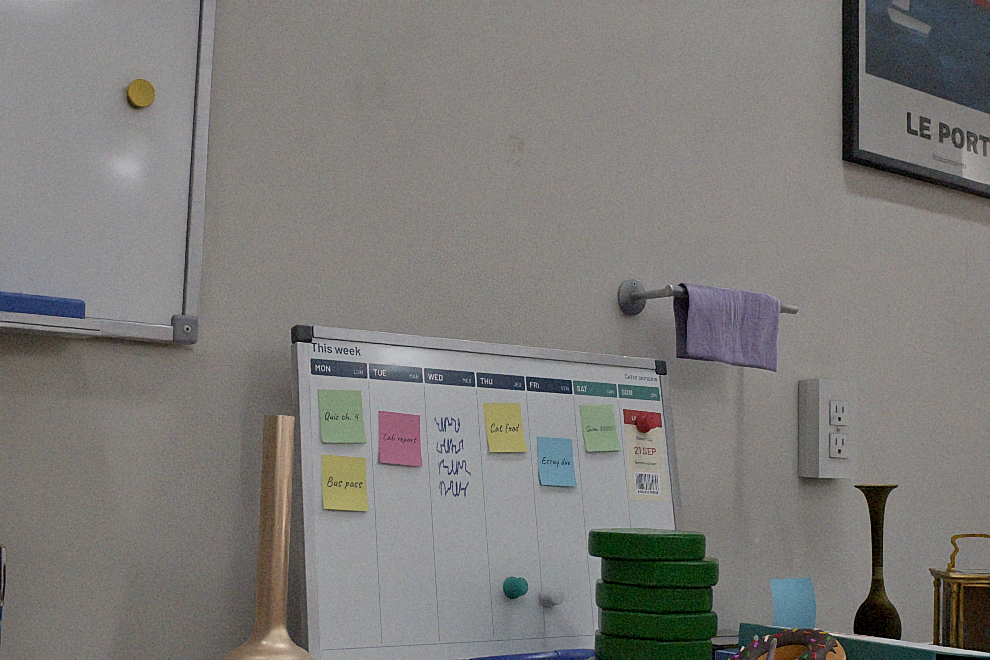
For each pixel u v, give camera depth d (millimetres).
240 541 1147
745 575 1522
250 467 1158
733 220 1551
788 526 1572
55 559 1050
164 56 1123
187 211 1126
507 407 1227
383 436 1143
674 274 1486
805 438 1583
